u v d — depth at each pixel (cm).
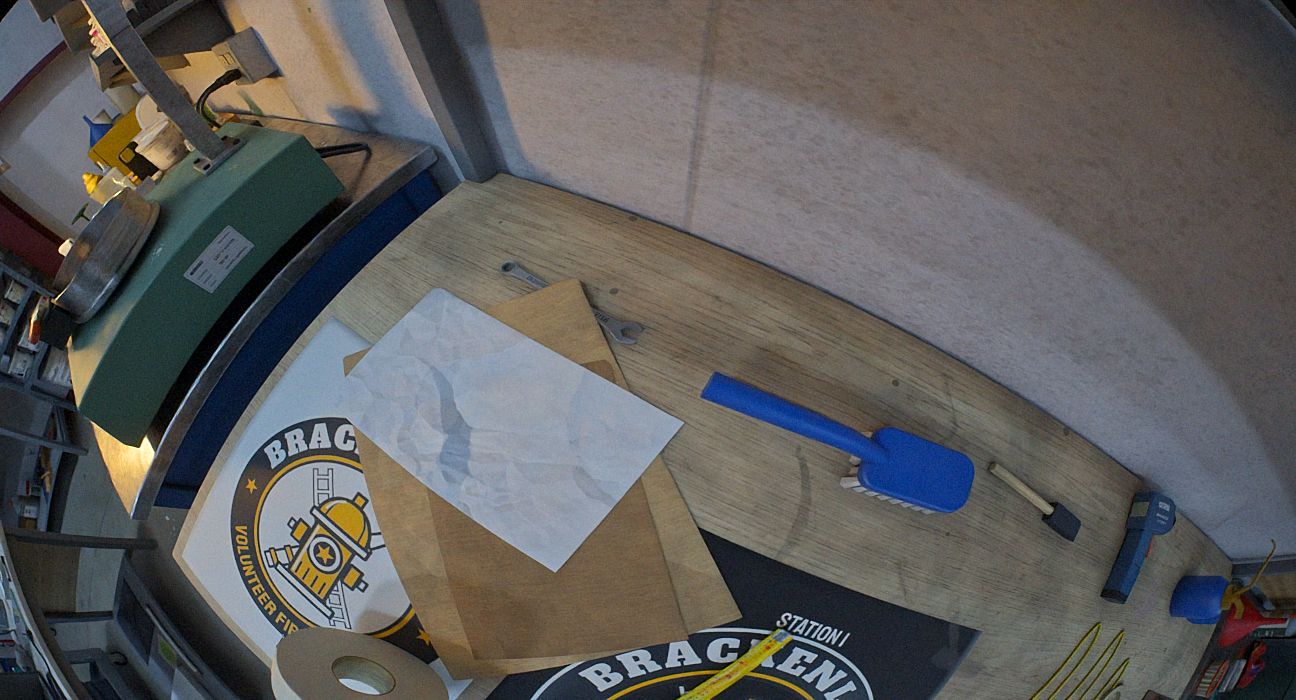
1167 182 9.8
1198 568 21.4
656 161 33.8
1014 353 31.0
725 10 16.9
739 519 30.1
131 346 22.9
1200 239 10.2
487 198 42.8
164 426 29.2
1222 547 21.6
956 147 18.5
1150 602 21.5
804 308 37.3
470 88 32.8
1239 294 9.4
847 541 29.1
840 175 25.9
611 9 19.4
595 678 24.6
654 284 38.1
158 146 46.3
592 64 25.3
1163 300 15.5
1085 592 24.5
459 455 31.4
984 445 32.0
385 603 26.2
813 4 14.2
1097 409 28.5
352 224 42.7
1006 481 29.8
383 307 37.2
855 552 28.7
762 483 31.2
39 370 75.6
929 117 17.7
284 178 31.5
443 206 42.5
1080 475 30.2
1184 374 17.4
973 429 32.7
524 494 30.3
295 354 35.2
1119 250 15.9
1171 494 27.0
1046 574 26.2
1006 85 12.7
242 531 27.4
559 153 38.5
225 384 38.1
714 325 36.5
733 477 31.4
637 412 33.1
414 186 49.3
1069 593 24.8
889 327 36.7
